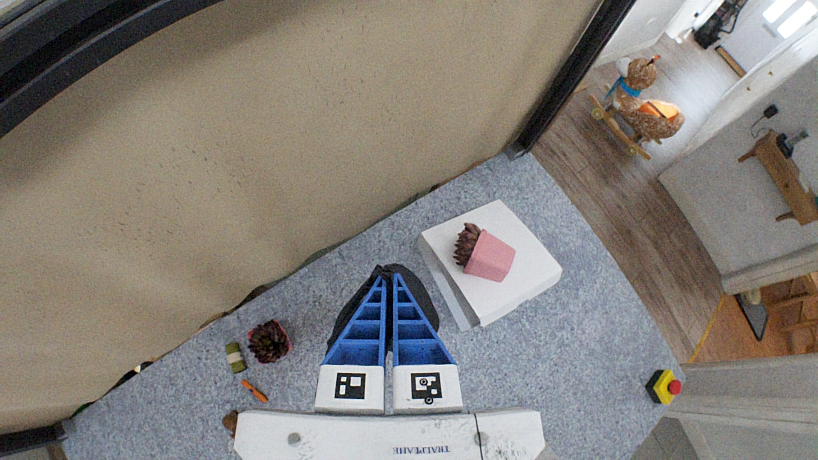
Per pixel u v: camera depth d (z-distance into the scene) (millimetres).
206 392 541
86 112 143
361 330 166
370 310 177
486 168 807
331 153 396
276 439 102
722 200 1485
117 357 437
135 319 384
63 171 155
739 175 1309
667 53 2688
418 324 165
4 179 116
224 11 162
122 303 339
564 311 699
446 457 101
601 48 482
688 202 1723
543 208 788
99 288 285
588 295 720
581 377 647
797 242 1088
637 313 719
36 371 278
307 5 199
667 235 1707
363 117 366
